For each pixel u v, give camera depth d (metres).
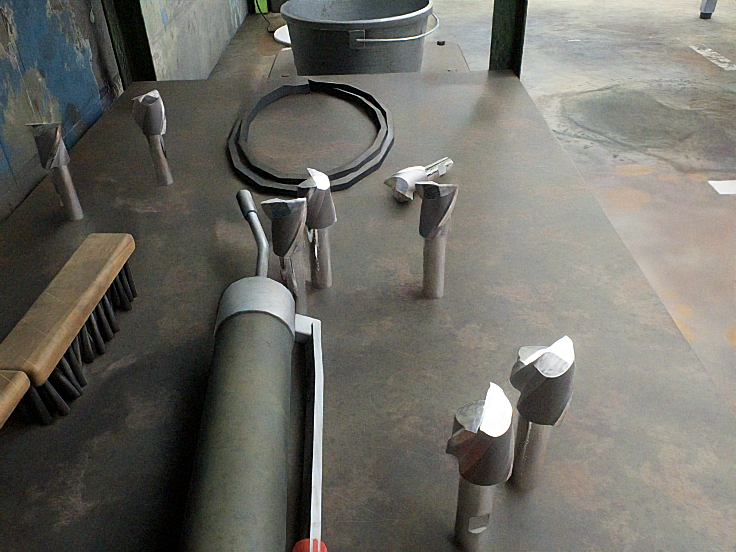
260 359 0.422
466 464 0.322
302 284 0.532
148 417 0.457
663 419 0.442
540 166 0.776
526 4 0.994
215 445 0.365
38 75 0.848
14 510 0.396
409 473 0.411
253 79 1.085
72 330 0.454
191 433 0.444
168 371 0.496
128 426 0.451
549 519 0.381
